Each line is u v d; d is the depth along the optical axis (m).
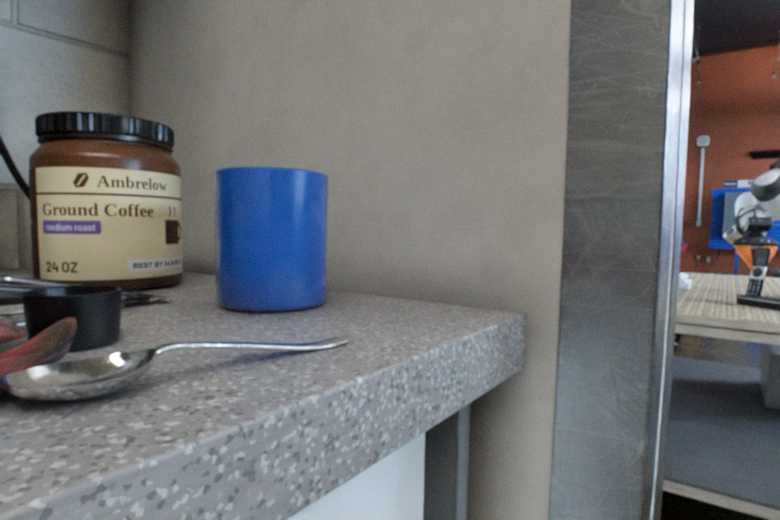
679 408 1.933
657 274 0.294
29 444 0.122
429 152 0.390
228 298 0.317
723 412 1.889
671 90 0.293
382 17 0.410
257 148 0.521
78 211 0.377
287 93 0.487
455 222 0.379
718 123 8.571
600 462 0.321
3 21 0.560
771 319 1.259
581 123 0.316
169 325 0.272
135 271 0.401
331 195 0.458
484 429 0.374
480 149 0.362
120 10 0.670
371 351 0.223
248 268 0.309
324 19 0.451
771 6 6.610
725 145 8.529
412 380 0.213
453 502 0.350
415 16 0.390
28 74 0.586
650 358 0.299
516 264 0.351
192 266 0.613
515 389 0.357
